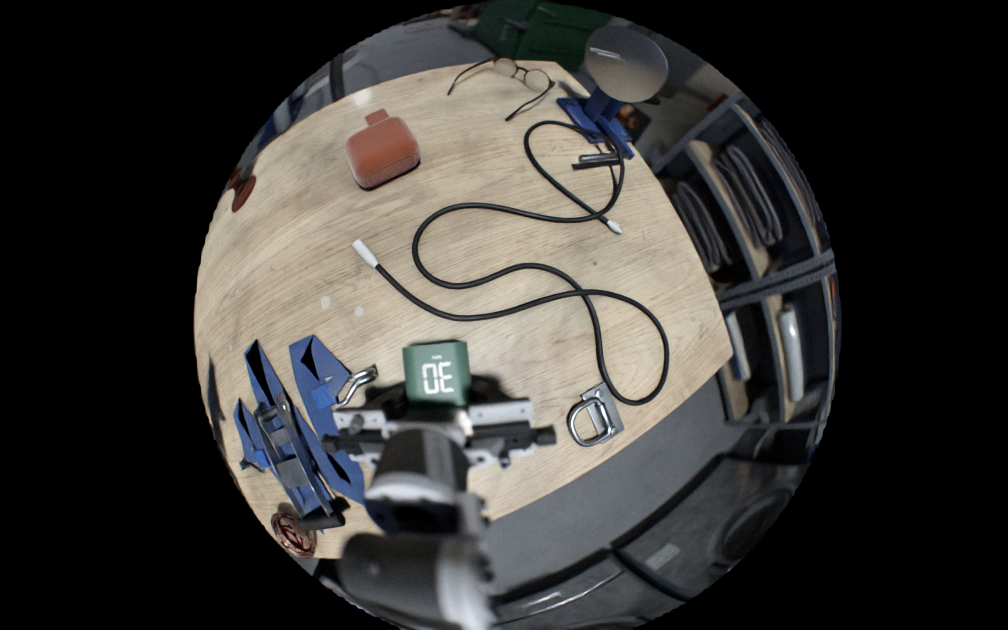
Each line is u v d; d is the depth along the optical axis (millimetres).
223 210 225
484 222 331
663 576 685
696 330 382
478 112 359
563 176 368
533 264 328
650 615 411
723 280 1472
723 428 1435
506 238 334
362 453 177
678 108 1997
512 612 785
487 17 1109
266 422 216
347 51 1268
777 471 769
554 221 347
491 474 288
